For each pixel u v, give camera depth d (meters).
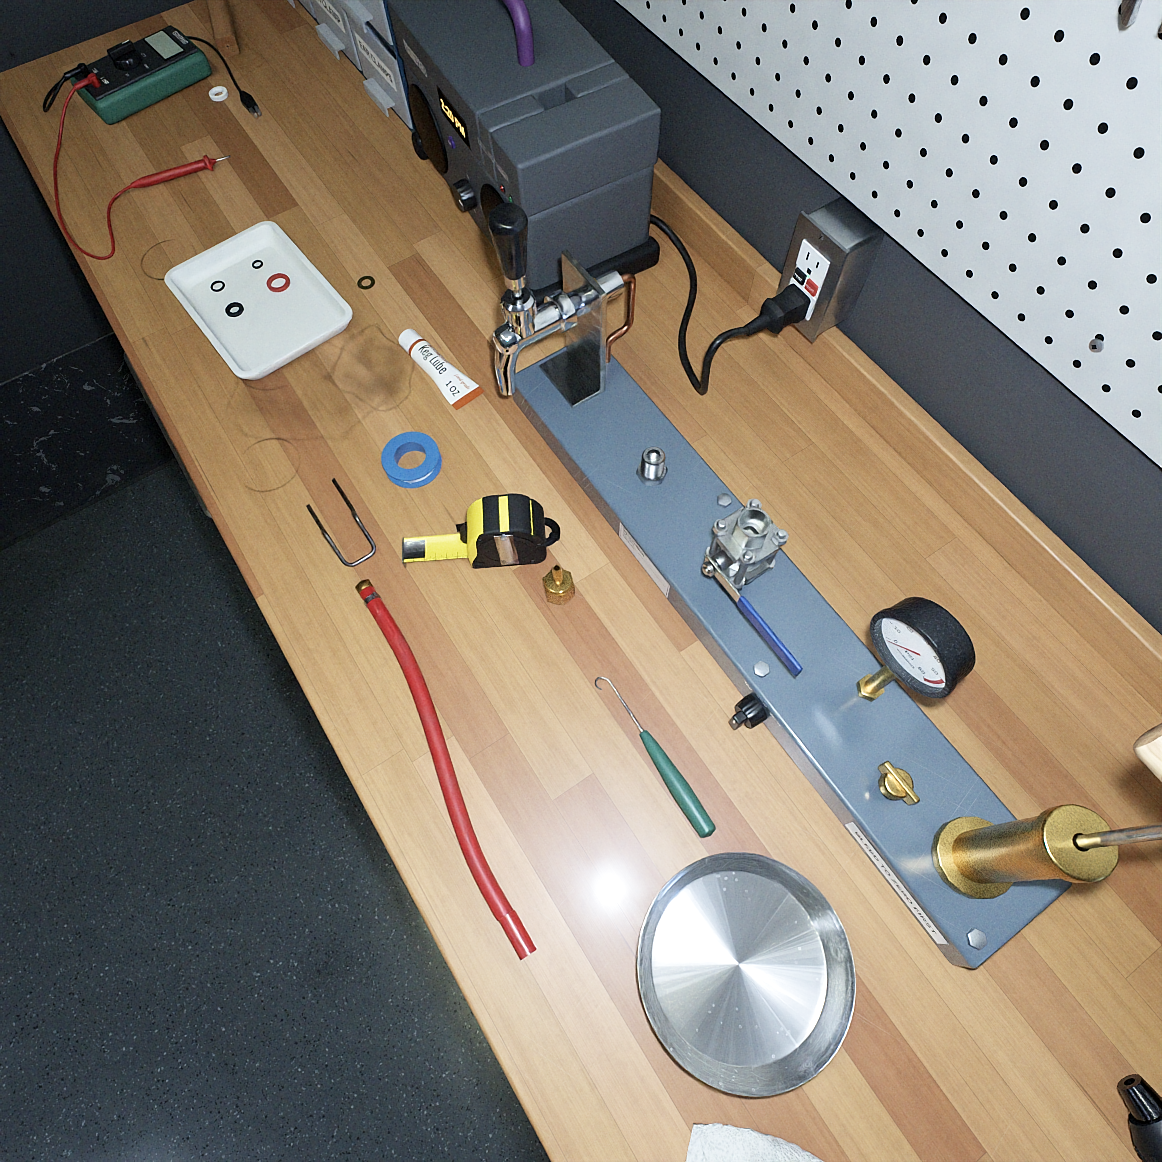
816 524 0.701
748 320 0.802
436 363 0.758
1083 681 0.635
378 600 0.664
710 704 0.633
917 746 0.576
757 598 0.628
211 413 0.765
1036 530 0.638
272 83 0.978
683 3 0.654
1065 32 0.418
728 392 0.764
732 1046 0.522
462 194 0.790
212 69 0.992
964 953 0.519
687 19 0.660
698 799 0.589
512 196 0.698
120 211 0.887
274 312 0.813
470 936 0.564
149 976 1.362
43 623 1.647
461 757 0.619
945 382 0.659
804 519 0.703
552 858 0.586
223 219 0.878
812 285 0.663
